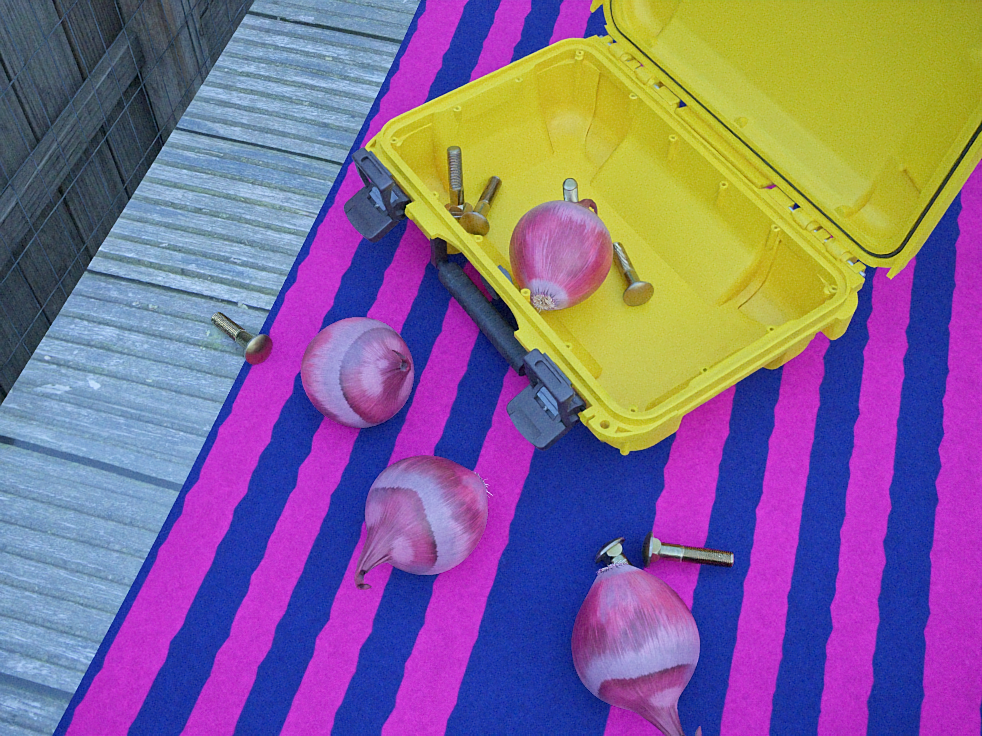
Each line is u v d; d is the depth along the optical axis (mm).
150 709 664
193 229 875
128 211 885
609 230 860
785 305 808
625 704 628
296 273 846
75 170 1727
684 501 741
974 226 874
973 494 745
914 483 749
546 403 705
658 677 615
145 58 1794
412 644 686
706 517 735
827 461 758
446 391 788
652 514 736
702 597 704
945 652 685
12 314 1659
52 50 1597
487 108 855
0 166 1547
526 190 882
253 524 731
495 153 876
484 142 868
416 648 685
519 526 731
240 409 779
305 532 728
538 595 704
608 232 789
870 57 730
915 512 737
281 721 660
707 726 659
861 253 752
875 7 717
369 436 768
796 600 703
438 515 659
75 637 692
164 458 762
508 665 679
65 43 1623
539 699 668
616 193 871
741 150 805
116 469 757
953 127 684
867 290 839
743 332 807
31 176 1582
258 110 948
